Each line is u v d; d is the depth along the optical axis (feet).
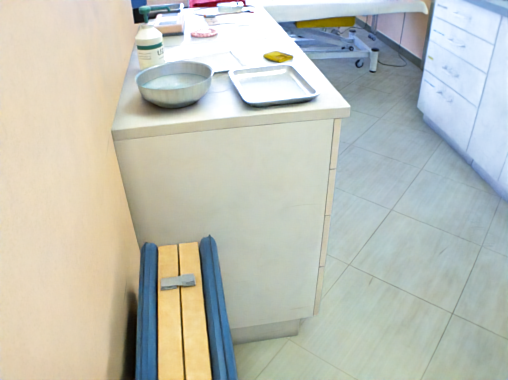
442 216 6.413
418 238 6.036
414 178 7.274
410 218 6.407
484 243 5.875
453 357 4.428
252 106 3.184
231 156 3.248
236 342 4.710
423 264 5.613
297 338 4.774
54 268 1.559
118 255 2.773
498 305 4.957
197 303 2.439
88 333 1.870
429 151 8.001
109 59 3.147
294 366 4.480
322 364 4.482
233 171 3.332
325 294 5.285
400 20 12.493
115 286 2.563
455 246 5.860
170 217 3.507
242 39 4.649
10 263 1.190
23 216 1.329
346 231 6.228
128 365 2.590
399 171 7.465
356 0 10.528
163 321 2.339
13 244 1.228
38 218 1.460
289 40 4.577
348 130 8.753
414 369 4.351
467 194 6.847
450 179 7.217
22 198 1.337
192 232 3.638
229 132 3.123
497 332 4.638
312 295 4.396
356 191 7.020
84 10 2.424
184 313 2.382
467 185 7.055
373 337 4.726
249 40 4.616
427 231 6.149
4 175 1.217
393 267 5.600
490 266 5.502
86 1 2.488
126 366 2.530
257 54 4.198
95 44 2.681
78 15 2.273
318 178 3.498
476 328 4.712
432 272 5.485
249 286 4.159
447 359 4.414
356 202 6.780
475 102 6.836
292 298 4.374
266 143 3.226
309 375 4.382
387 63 12.118
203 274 2.614
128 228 3.268
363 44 11.952
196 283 2.565
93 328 1.962
